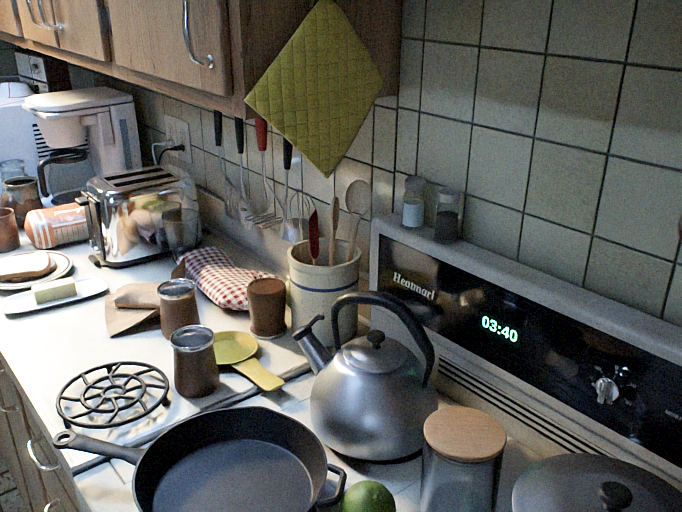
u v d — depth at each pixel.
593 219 0.861
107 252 1.536
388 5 1.012
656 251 0.804
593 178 0.844
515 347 0.947
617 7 0.761
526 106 0.895
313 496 0.879
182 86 1.055
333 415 0.949
